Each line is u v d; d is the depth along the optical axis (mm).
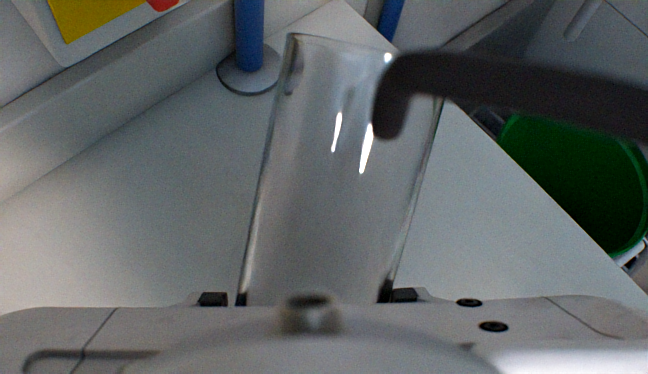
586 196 977
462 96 63
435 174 441
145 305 371
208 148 428
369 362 57
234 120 442
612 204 912
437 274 405
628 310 150
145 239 391
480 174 446
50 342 144
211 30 418
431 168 443
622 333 137
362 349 60
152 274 381
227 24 426
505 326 153
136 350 140
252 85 449
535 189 446
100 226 391
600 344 114
